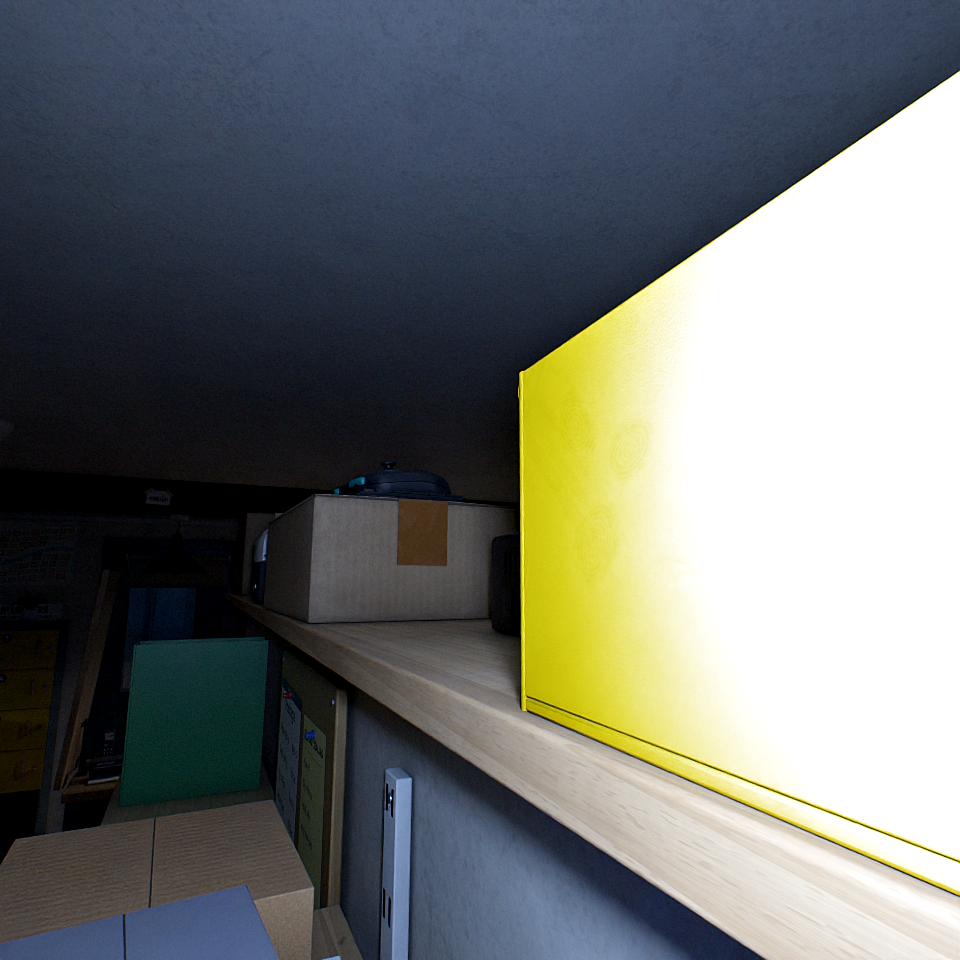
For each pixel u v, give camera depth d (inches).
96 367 56.75
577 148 27.76
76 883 13.01
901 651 3.02
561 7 20.94
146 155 28.34
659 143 27.42
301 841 24.83
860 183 3.40
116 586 122.51
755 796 3.76
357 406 69.12
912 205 3.12
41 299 42.98
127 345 51.37
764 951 3.42
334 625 19.00
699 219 33.16
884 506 3.15
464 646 13.10
